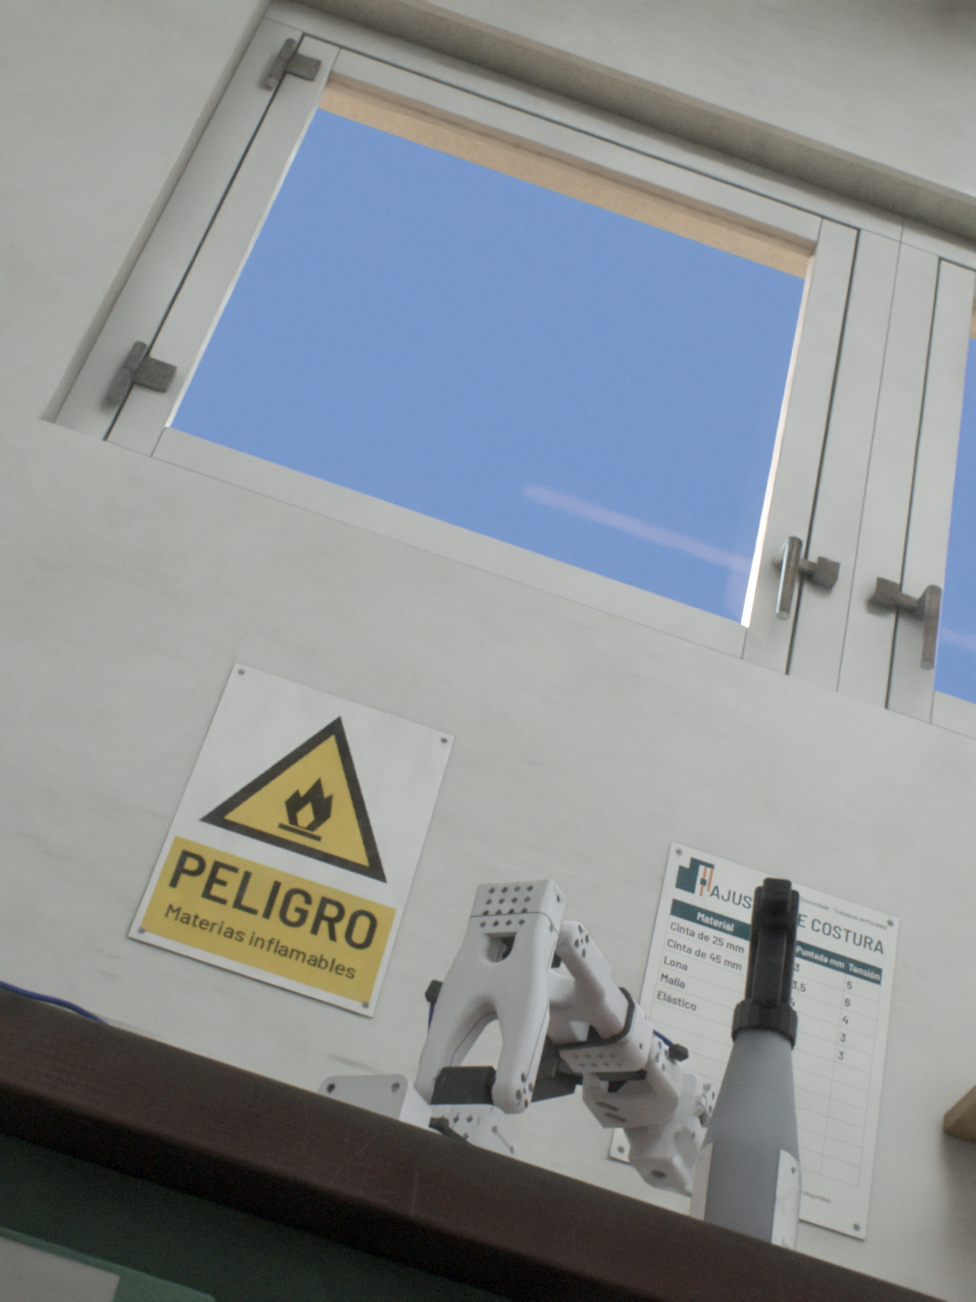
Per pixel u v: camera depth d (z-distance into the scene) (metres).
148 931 1.568
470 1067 1.083
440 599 1.834
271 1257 0.823
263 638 1.762
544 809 1.725
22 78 2.117
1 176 2.024
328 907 1.617
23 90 2.107
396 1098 0.975
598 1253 0.812
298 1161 0.805
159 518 1.814
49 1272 0.735
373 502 1.967
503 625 1.834
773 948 1.034
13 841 1.589
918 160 2.403
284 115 2.276
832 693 1.878
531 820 1.715
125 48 2.184
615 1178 1.539
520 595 1.859
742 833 1.759
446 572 1.855
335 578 1.820
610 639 1.853
